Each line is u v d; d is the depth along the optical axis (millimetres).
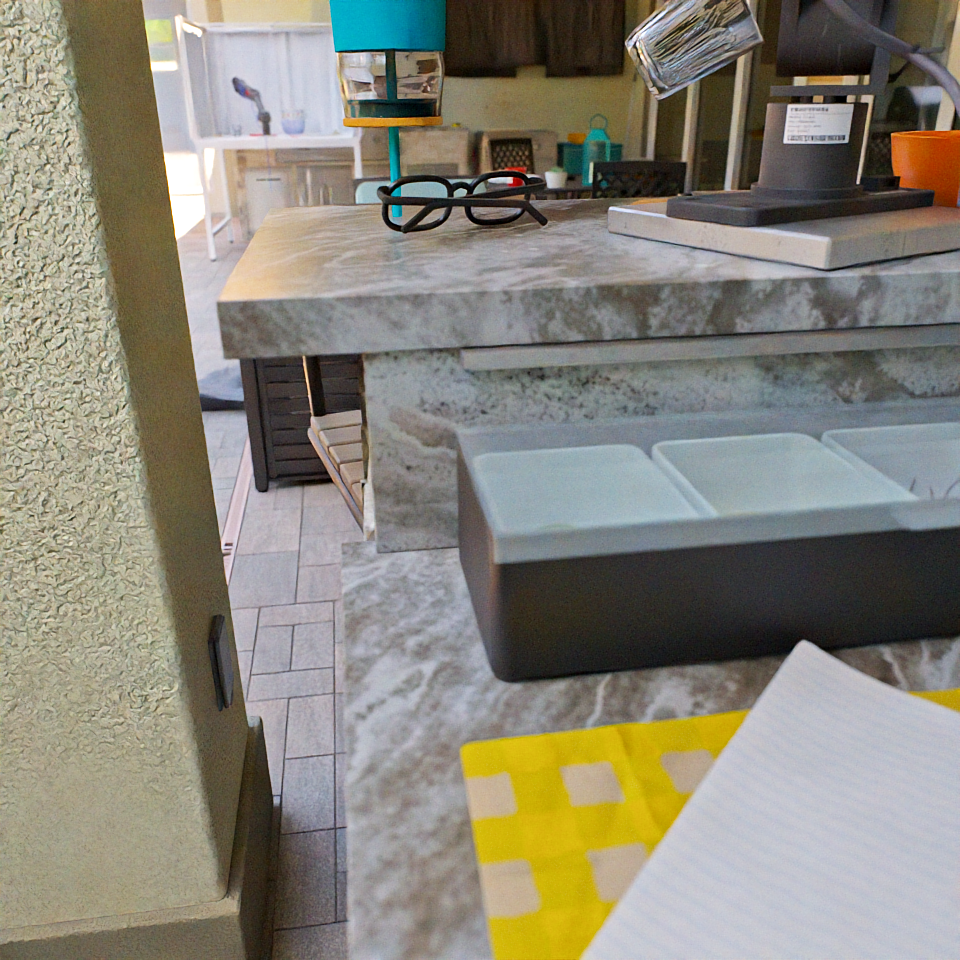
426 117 656
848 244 468
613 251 535
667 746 342
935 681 379
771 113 545
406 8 613
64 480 866
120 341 823
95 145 768
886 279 462
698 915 269
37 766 999
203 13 8891
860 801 310
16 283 785
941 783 318
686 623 380
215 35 7175
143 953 1115
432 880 285
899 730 346
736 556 369
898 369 494
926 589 392
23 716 969
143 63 990
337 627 2069
